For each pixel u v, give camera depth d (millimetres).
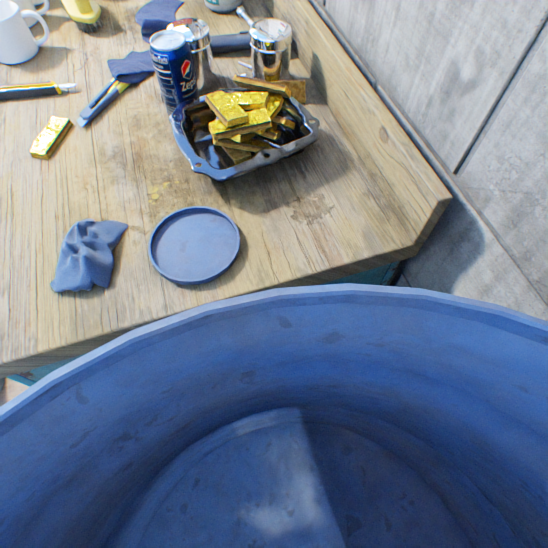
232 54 725
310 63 669
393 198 517
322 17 696
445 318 235
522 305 417
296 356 301
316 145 596
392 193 516
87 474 302
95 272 456
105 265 466
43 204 532
